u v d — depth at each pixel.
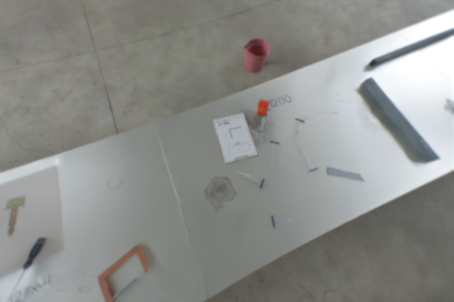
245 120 1.119
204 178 0.983
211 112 1.138
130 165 0.999
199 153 1.035
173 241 0.870
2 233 0.872
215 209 0.926
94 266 0.831
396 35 1.410
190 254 0.853
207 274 0.828
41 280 0.812
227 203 0.939
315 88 1.225
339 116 1.150
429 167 1.044
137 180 0.970
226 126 1.100
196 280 0.819
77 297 0.793
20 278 0.796
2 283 0.808
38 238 0.842
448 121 1.152
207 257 0.851
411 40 1.393
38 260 0.836
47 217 0.898
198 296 0.800
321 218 0.928
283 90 1.215
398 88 1.236
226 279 0.823
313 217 0.928
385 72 1.283
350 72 1.279
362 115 1.156
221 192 0.958
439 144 1.096
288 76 1.258
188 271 0.830
